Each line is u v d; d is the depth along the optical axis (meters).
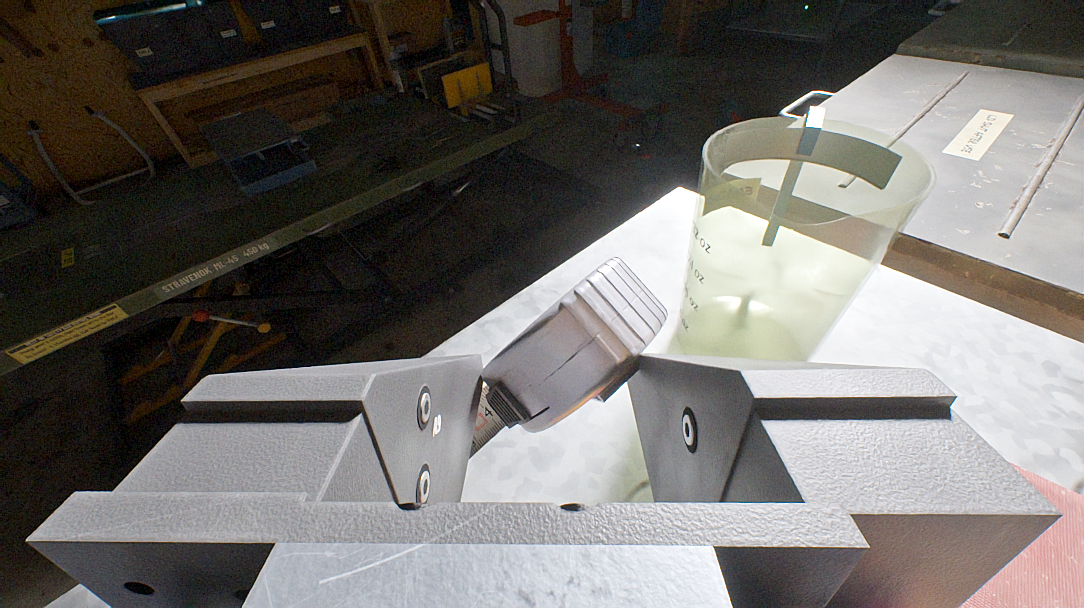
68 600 0.258
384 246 1.862
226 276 1.982
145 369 1.560
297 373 0.062
